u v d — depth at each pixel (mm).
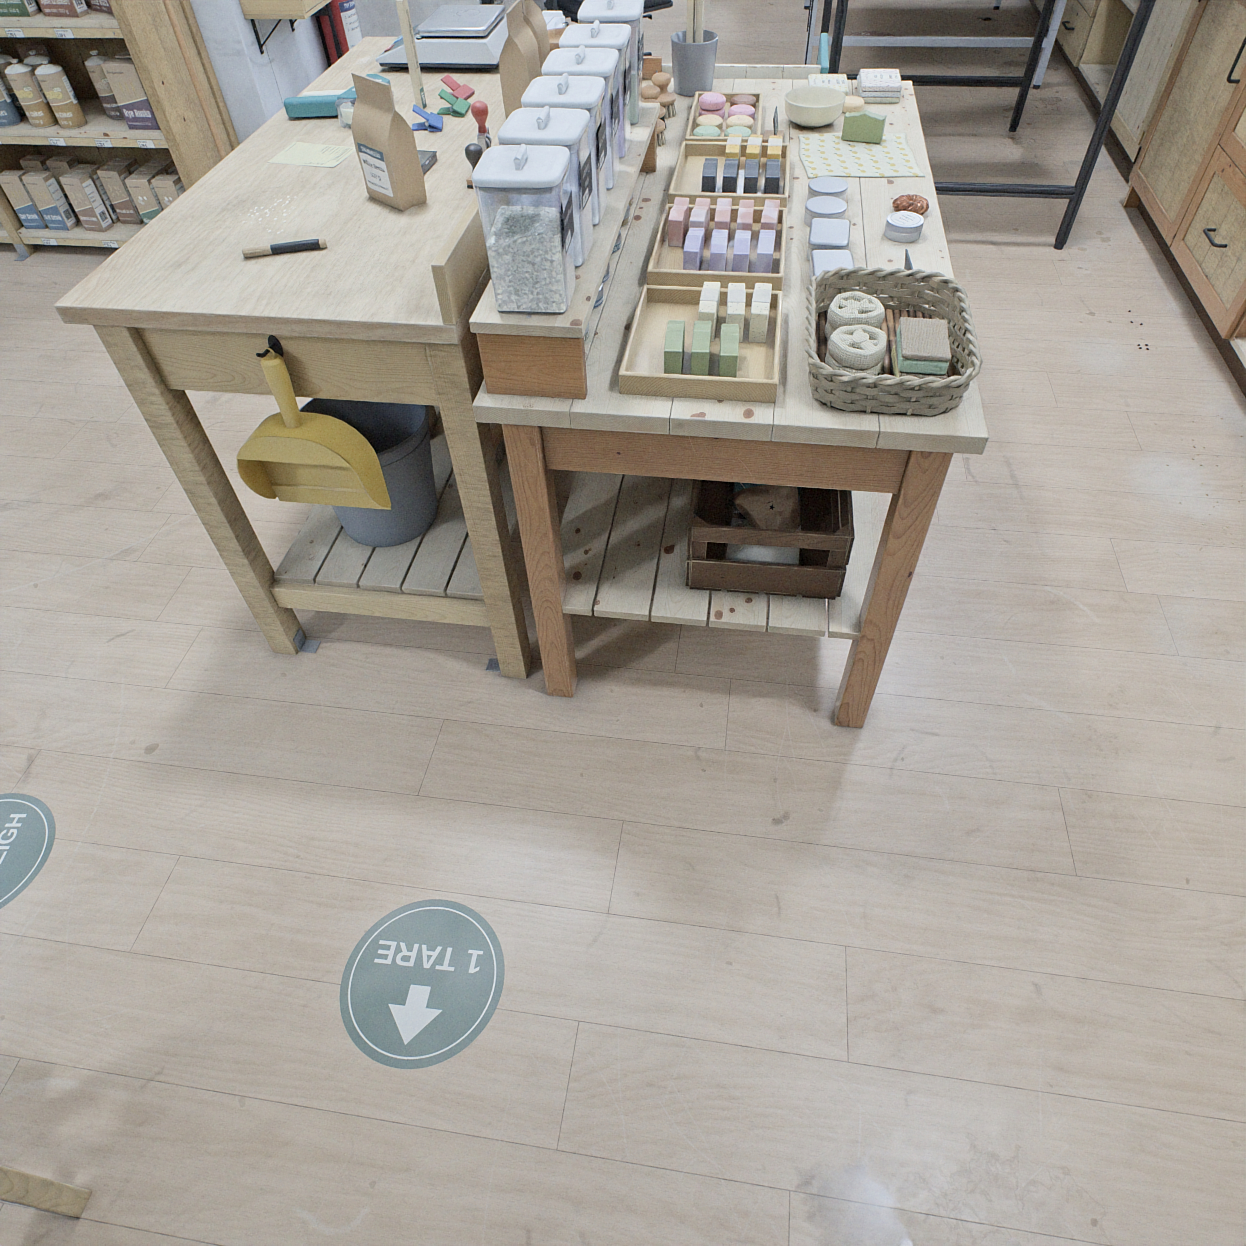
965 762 1722
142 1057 1403
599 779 1723
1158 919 1499
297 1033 1420
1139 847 1589
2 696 1915
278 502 2333
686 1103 1333
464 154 1645
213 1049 1408
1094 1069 1346
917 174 1747
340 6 3406
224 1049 1407
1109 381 2583
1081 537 2140
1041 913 1513
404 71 1996
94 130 2975
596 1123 1319
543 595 1611
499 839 1642
